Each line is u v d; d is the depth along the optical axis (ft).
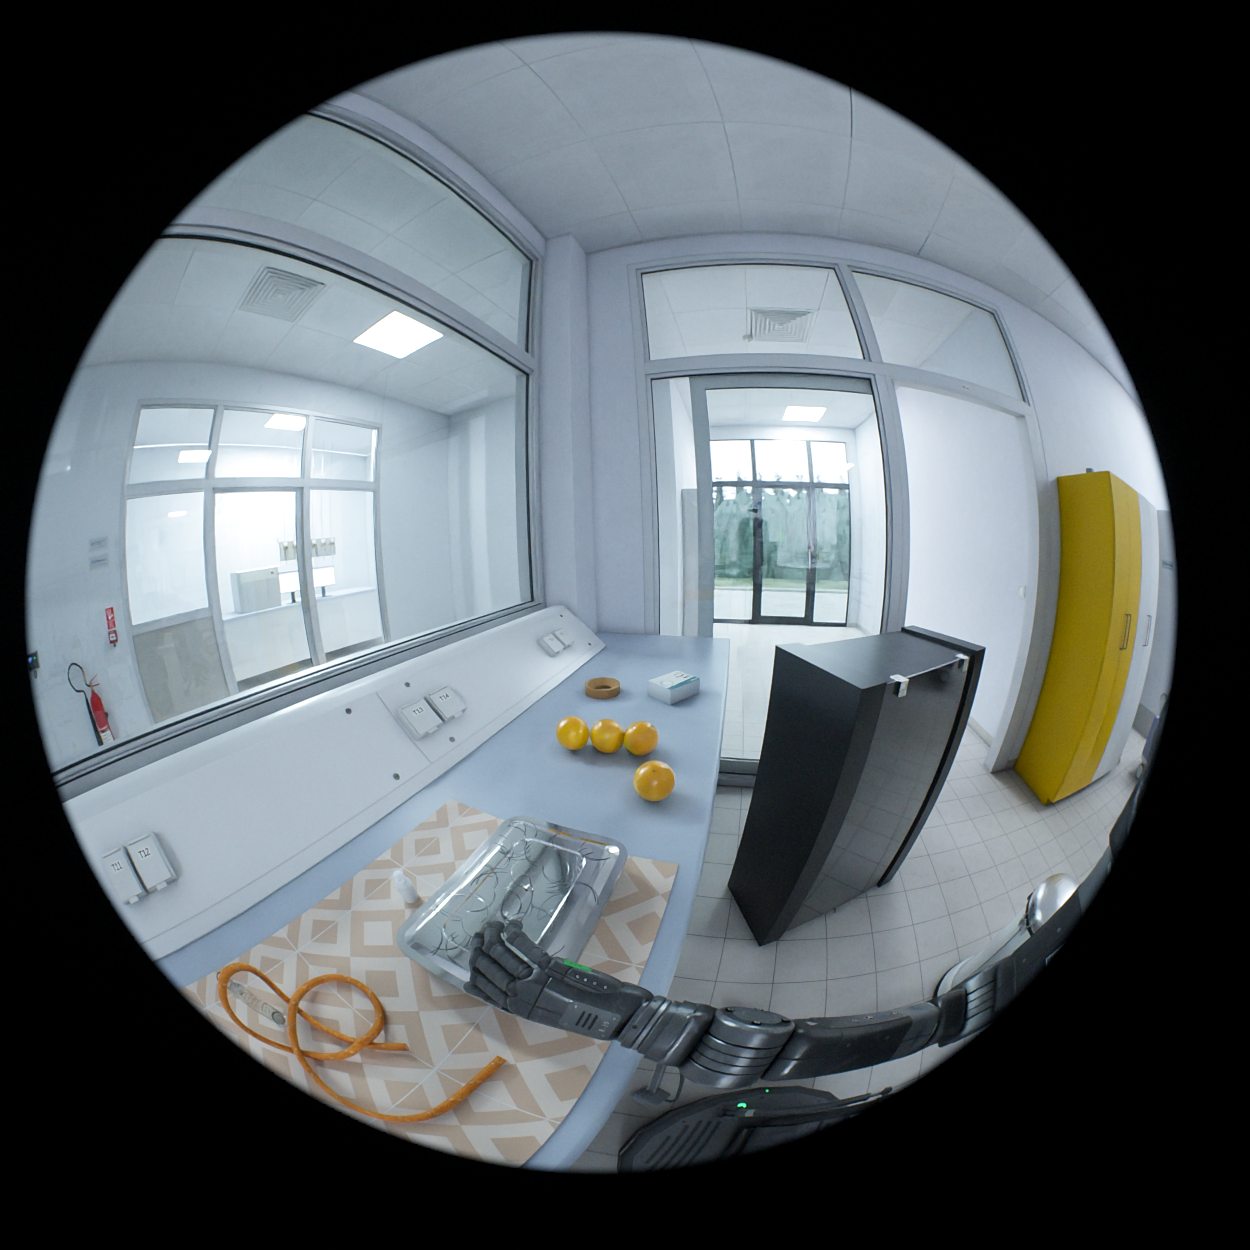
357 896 1.026
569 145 1.931
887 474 4.148
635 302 4.939
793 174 1.883
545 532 5.393
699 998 1.967
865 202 1.808
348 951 0.695
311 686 2.072
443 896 1.039
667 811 1.861
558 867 1.271
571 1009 0.454
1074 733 1.691
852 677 2.131
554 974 0.534
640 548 5.757
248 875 0.756
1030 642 3.207
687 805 1.898
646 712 3.187
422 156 1.331
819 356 4.153
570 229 4.125
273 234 0.704
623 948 0.965
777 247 3.709
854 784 2.097
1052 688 2.677
